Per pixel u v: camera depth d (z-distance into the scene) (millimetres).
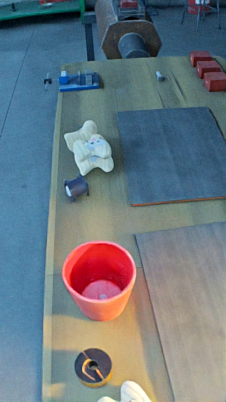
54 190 775
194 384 469
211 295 571
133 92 1067
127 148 854
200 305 559
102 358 488
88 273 584
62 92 1087
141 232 684
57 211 731
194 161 811
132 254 648
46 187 1965
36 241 1701
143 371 497
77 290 569
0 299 1482
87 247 551
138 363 506
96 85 1083
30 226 1769
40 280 1546
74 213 725
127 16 1448
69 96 1067
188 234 663
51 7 3915
